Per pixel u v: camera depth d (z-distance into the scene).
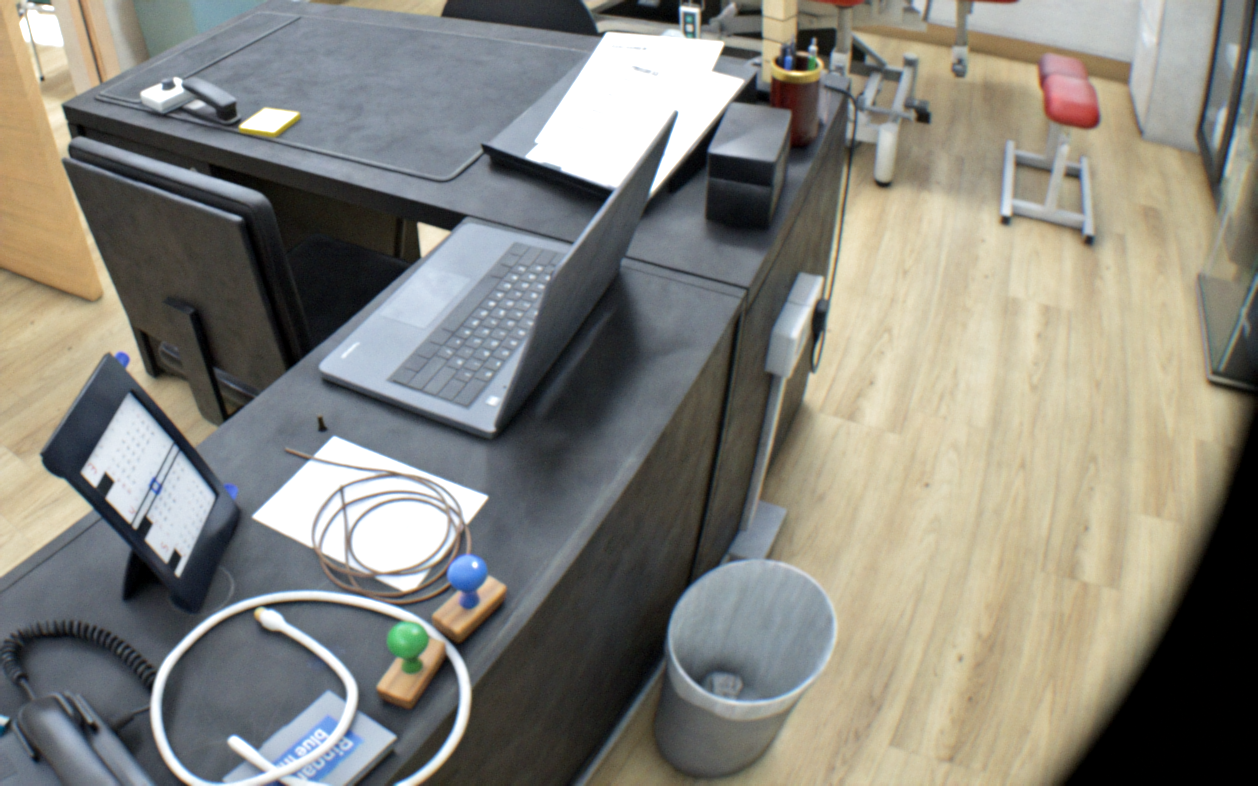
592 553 0.743
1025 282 1.688
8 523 1.794
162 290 1.306
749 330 1.002
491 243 1.123
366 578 0.721
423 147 1.411
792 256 1.139
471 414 0.862
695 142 1.173
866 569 1.222
